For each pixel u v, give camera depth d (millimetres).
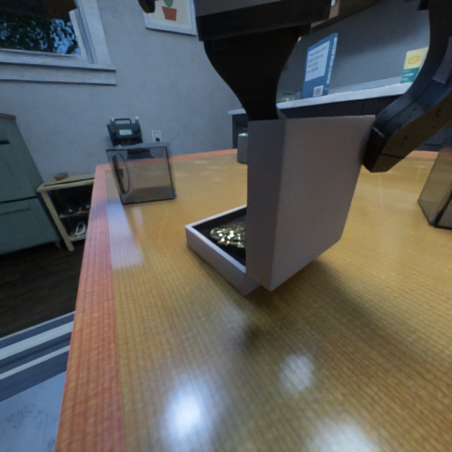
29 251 1505
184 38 1627
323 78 928
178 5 1519
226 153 733
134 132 1568
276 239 85
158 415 73
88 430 71
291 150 70
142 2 74
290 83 1678
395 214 214
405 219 203
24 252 1496
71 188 1625
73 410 77
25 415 263
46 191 1287
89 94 1463
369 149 107
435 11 76
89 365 91
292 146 69
